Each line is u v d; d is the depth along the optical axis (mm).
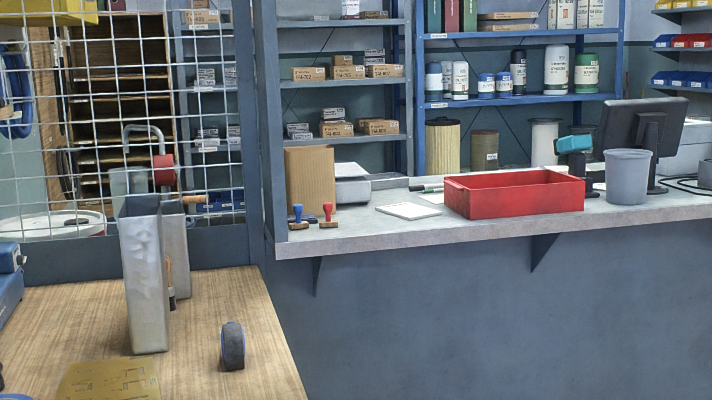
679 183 2073
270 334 1355
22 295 1583
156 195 1433
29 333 1399
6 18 1970
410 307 1935
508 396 2061
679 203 1849
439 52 4280
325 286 1868
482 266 1960
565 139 1952
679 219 1837
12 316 1492
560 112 4537
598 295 2063
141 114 3726
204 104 4029
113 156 3688
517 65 4122
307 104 4162
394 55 4177
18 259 1548
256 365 1226
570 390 2106
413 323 1947
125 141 2492
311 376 1909
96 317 1471
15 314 1503
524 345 2040
